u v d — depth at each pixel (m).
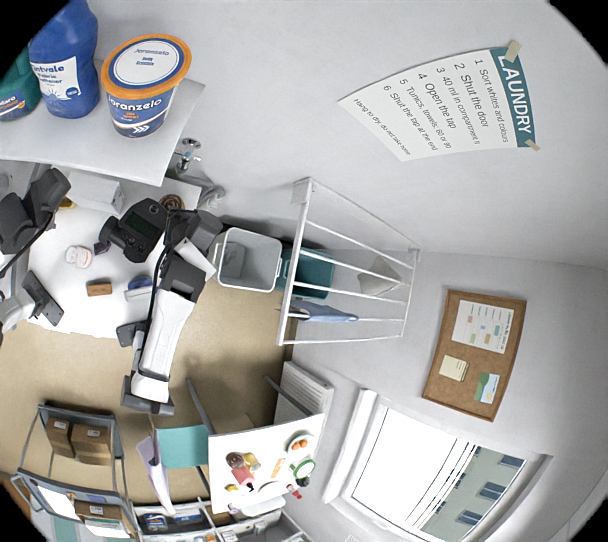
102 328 0.521
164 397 0.290
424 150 0.366
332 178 0.605
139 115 0.170
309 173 0.599
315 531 1.304
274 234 1.626
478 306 0.916
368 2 0.103
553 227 0.399
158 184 0.267
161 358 0.298
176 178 0.731
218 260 1.172
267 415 1.996
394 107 0.278
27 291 0.262
